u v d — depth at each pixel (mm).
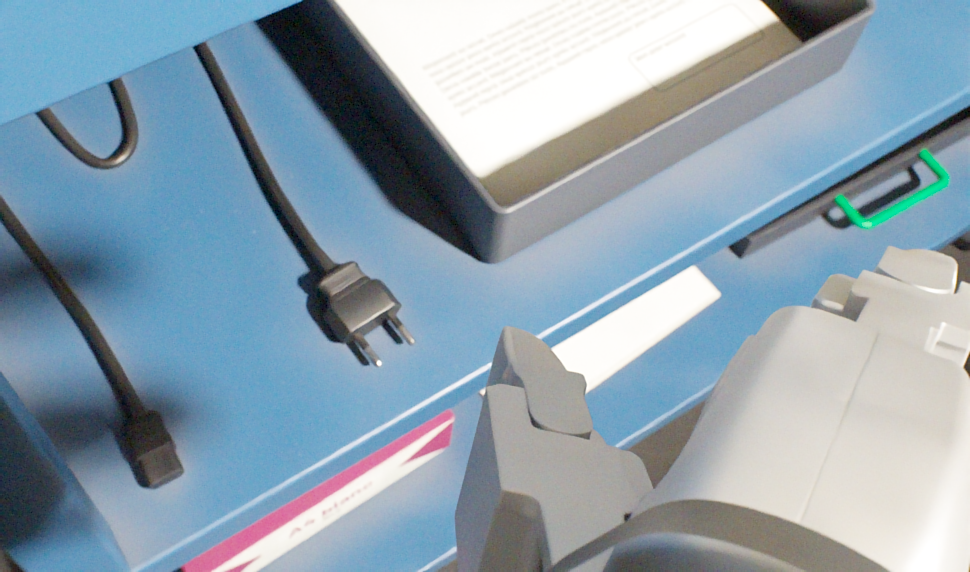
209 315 514
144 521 464
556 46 601
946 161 993
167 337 507
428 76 584
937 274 217
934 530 125
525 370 198
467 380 508
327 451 486
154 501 469
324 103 579
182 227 536
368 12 603
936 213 964
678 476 135
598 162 512
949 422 142
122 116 565
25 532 365
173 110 570
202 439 484
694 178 573
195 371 499
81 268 521
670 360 874
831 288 203
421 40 596
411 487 808
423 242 542
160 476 466
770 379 145
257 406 493
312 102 579
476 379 512
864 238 946
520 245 533
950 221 961
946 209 967
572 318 528
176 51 220
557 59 596
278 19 605
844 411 139
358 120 575
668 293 899
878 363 152
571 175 507
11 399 317
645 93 589
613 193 552
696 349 881
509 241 521
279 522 731
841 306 194
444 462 819
